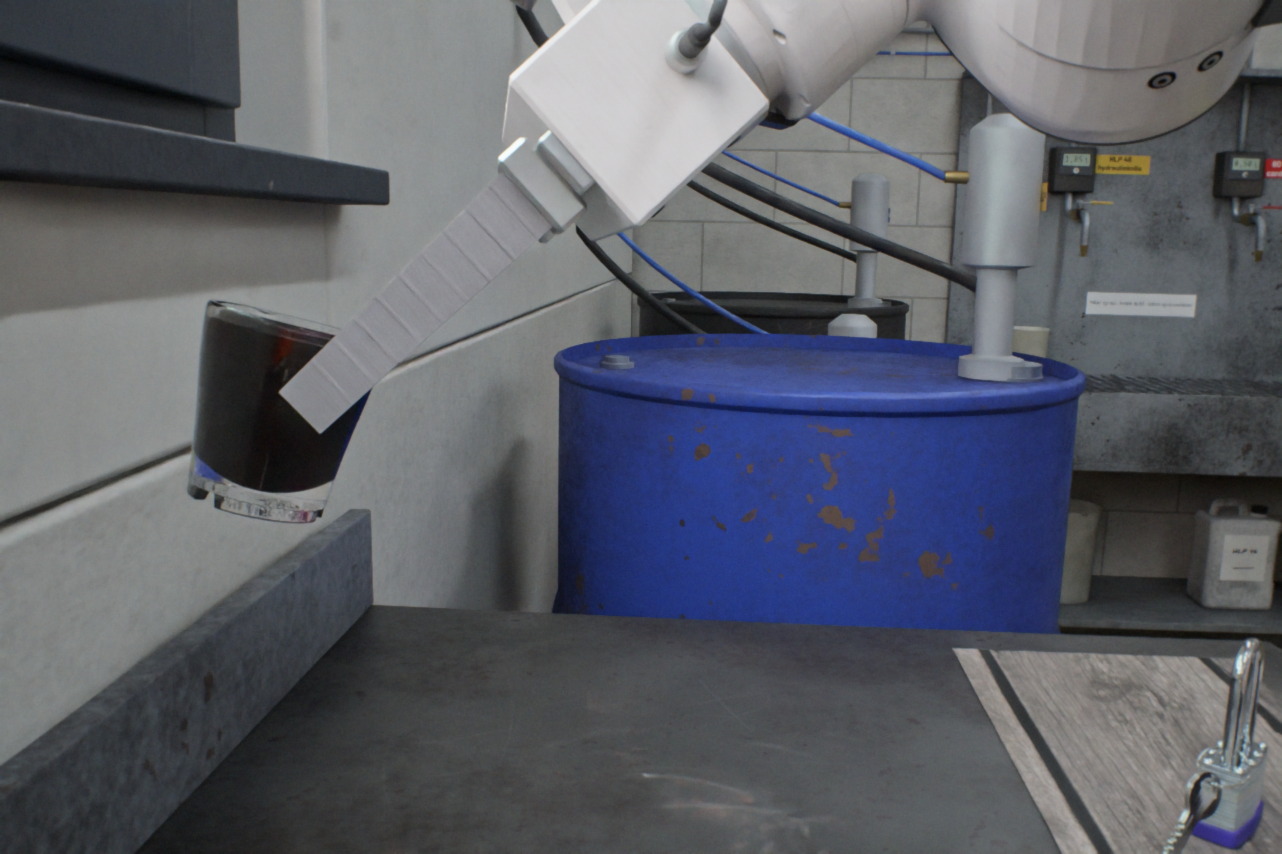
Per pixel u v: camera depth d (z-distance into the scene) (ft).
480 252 1.114
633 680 2.166
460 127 3.602
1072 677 2.204
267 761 1.801
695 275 10.347
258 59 2.360
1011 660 2.290
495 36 4.083
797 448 3.222
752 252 10.269
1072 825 1.639
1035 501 3.470
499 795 1.711
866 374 4.081
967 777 1.794
